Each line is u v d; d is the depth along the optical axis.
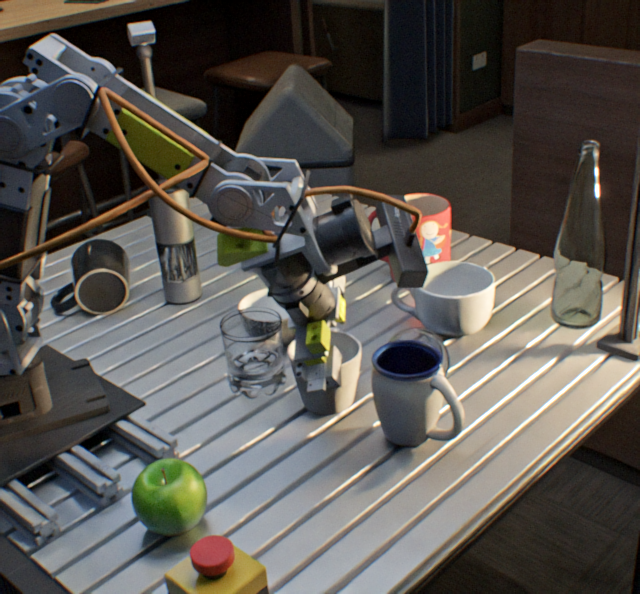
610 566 2.100
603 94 1.966
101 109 0.897
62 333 1.363
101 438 1.121
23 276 1.012
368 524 0.957
